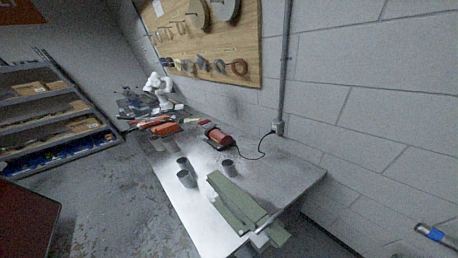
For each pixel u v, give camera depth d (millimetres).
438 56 338
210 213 638
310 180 715
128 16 1713
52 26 1944
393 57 389
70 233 1428
